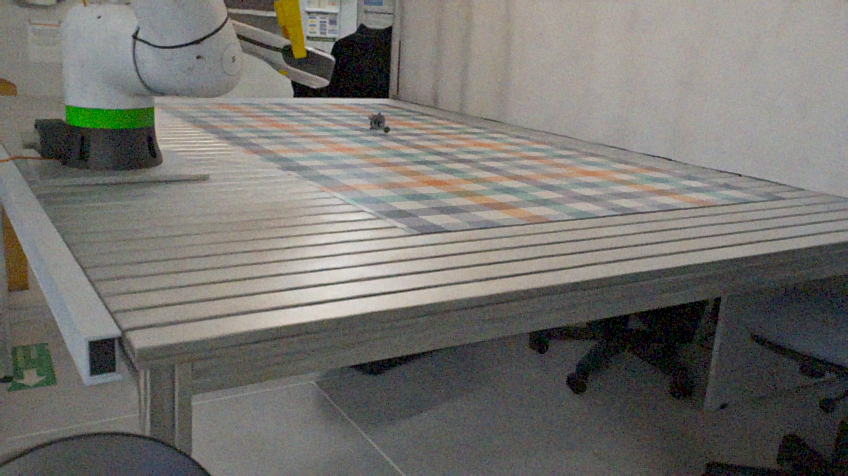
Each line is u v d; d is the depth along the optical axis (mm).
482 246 1015
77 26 1236
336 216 1121
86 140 1278
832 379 2764
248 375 718
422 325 806
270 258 910
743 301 2412
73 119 1270
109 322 708
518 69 2261
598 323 2853
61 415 2205
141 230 991
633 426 2339
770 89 1615
